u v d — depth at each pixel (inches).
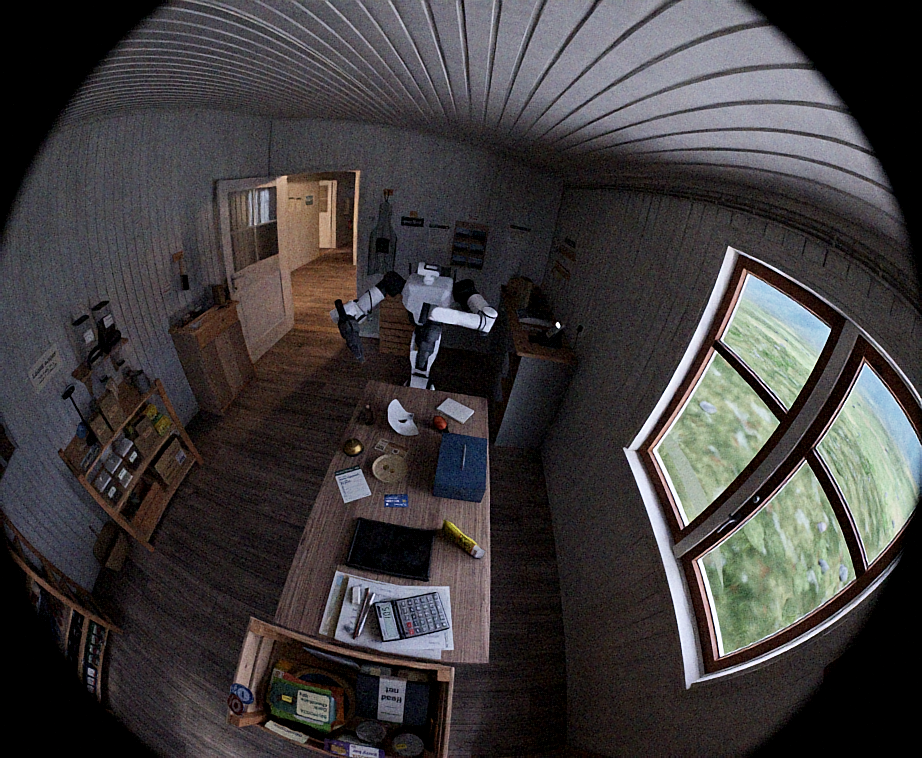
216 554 48.74
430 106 50.91
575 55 14.65
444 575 31.13
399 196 101.89
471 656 22.97
